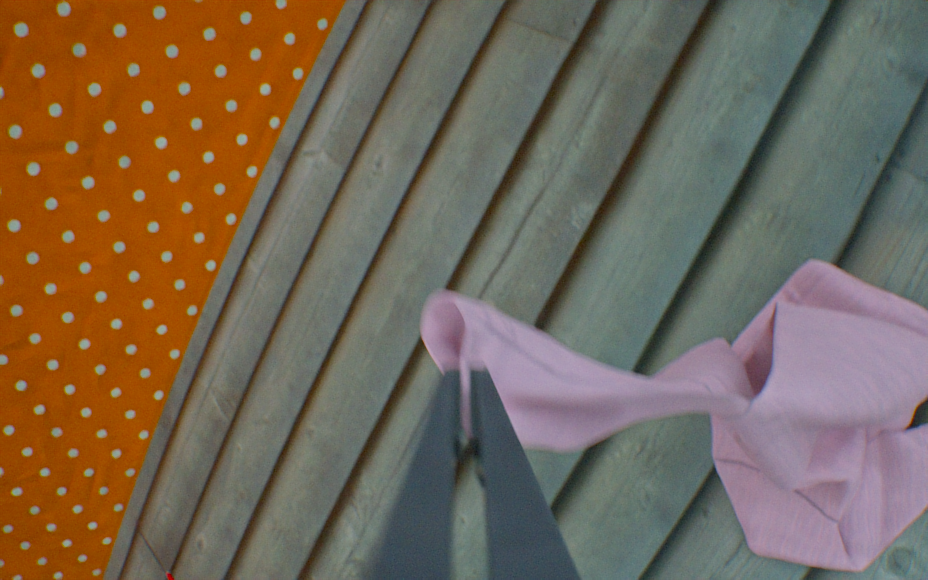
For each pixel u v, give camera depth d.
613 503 0.530
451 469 0.119
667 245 0.533
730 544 0.476
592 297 0.563
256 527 0.753
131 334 0.801
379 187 0.709
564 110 0.599
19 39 0.563
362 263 0.709
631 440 0.529
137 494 0.901
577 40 0.600
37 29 0.570
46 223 0.666
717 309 0.505
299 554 0.710
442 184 0.664
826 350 0.362
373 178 0.716
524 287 0.599
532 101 0.619
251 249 0.814
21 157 0.617
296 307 0.756
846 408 0.338
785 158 0.489
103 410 0.820
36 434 0.765
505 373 0.177
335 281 0.727
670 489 0.507
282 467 0.739
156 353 0.838
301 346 0.744
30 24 0.564
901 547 0.411
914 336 0.383
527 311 0.595
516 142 0.623
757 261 0.492
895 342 0.377
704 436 0.498
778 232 0.486
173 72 0.687
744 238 0.500
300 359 0.743
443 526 0.103
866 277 0.448
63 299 0.718
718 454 0.488
